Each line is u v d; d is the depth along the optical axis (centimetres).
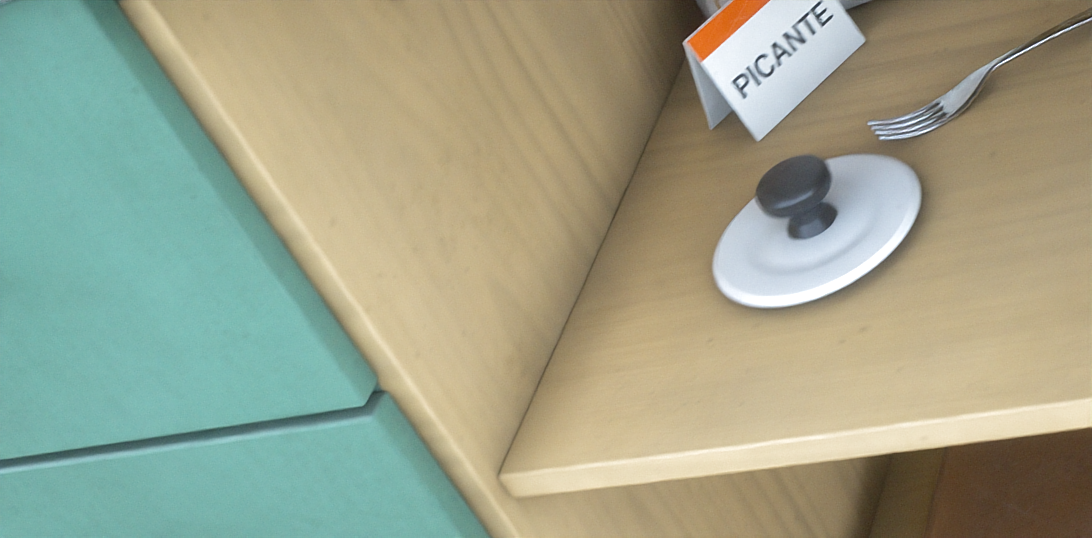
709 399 97.7
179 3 86.5
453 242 101.7
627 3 122.2
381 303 95.6
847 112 112.4
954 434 88.3
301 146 92.3
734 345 100.2
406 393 97.2
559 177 111.8
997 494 132.3
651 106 122.7
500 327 104.2
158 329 96.7
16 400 105.5
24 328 100.6
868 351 94.4
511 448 102.7
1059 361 87.0
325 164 93.7
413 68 101.2
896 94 111.3
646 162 119.3
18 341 101.6
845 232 101.2
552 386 105.4
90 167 90.1
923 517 139.2
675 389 99.7
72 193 91.8
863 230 100.8
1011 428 86.8
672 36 126.7
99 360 100.2
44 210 93.4
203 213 89.6
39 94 87.8
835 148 110.1
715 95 117.3
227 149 89.5
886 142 108.0
